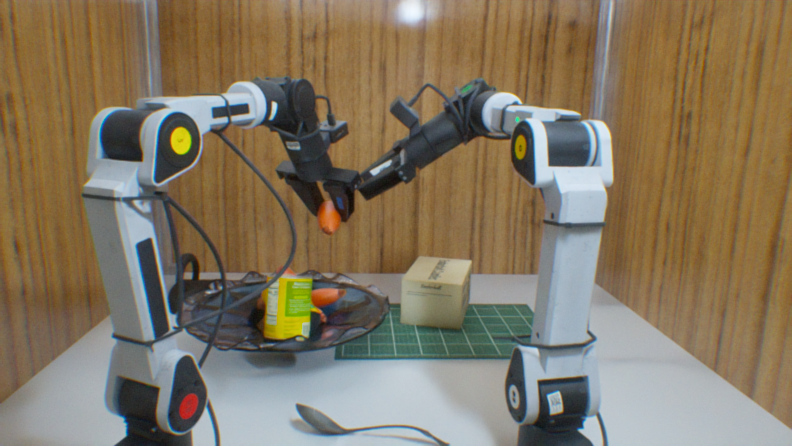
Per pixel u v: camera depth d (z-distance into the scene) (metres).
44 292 0.969
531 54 1.477
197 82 1.441
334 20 1.430
